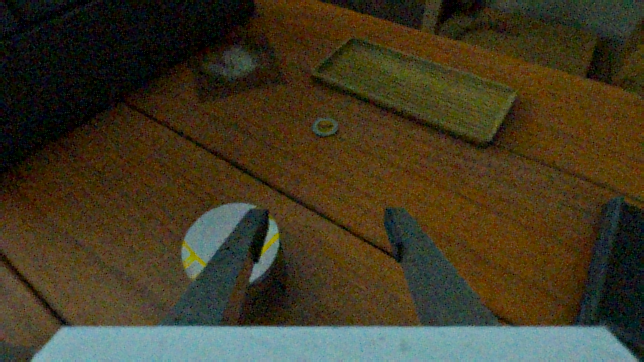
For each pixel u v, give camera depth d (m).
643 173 0.313
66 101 0.357
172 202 0.312
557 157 0.328
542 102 0.377
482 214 0.293
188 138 0.366
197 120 0.379
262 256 0.222
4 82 0.309
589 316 0.218
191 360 0.059
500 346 0.061
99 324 0.248
